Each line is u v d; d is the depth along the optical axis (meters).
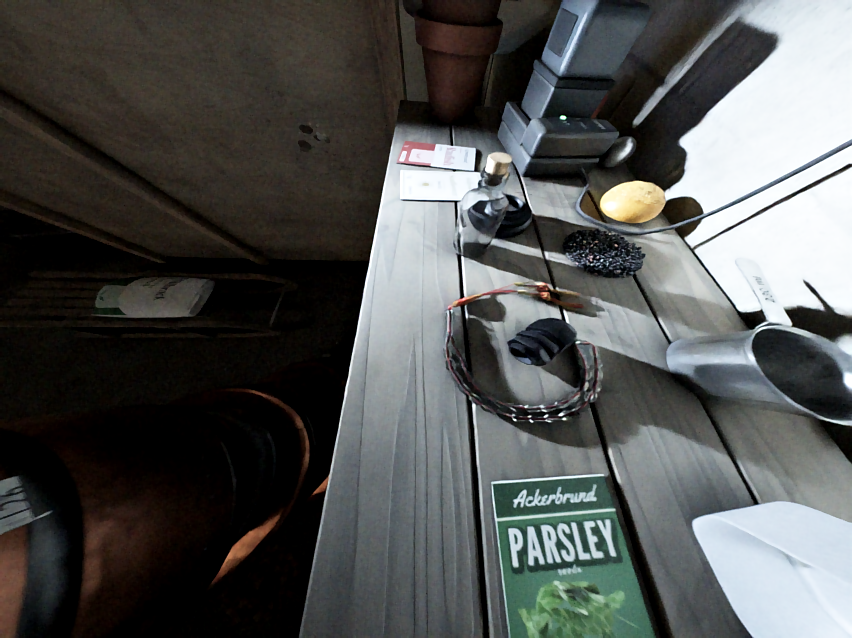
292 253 1.029
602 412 0.149
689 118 0.244
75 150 0.497
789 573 0.115
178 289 0.683
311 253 1.031
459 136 0.322
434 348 0.163
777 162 0.181
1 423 0.170
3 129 0.478
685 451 0.141
